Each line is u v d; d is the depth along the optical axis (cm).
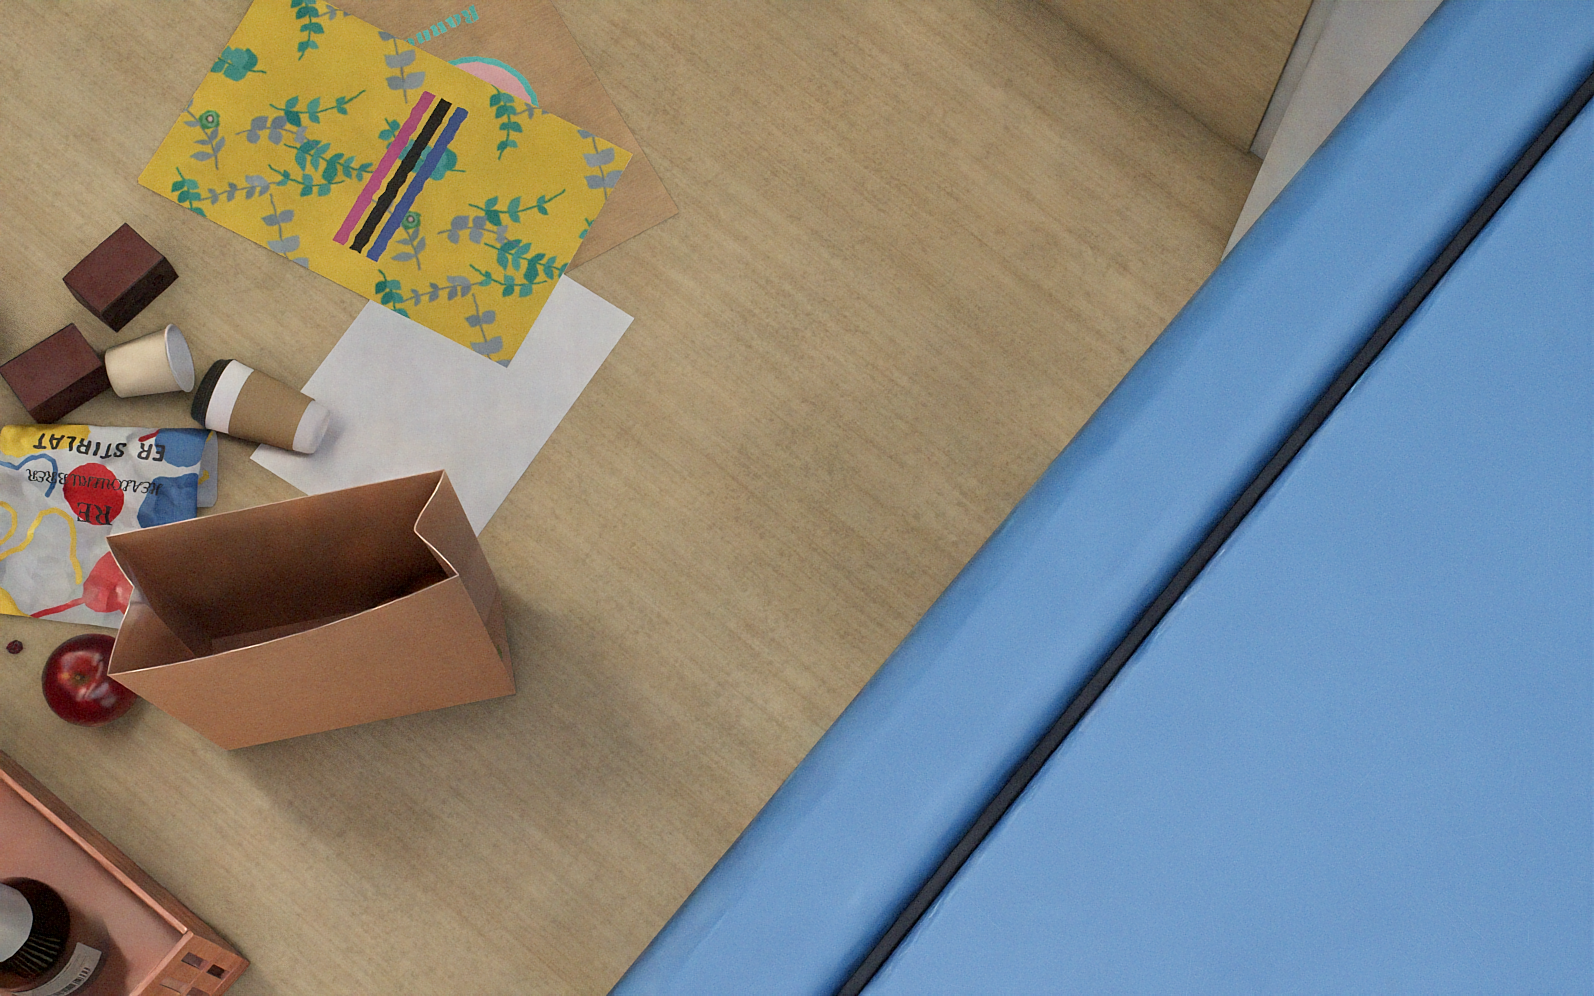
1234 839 107.9
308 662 200.0
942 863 110.5
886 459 236.0
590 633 231.0
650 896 224.4
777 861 107.4
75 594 231.3
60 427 233.4
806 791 108.5
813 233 242.3
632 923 223.8
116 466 231.4
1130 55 244.7
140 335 238.5
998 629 110.3
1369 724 109.3
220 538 198.8
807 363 238.6
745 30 248.2
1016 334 239.6
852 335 239.4
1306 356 114.2
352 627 193.4
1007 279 241.2
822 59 247.4
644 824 226.2
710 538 233.7
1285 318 114.5
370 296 239.7
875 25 248.5
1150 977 106.2
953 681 109.6
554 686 229.6
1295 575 111.2
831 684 229.9
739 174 243.9
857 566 233.1
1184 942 106.7
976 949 106.5
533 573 232.5
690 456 235.9
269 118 244.7
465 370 237.9
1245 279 115.2
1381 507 112.1
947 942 106.5
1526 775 108.8
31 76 245.7
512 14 248.2
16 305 239.2
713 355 238.7
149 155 243.6
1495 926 107.0
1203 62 235.9
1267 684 109.8
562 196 242.8
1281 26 221.3
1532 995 106.3
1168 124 245.9
